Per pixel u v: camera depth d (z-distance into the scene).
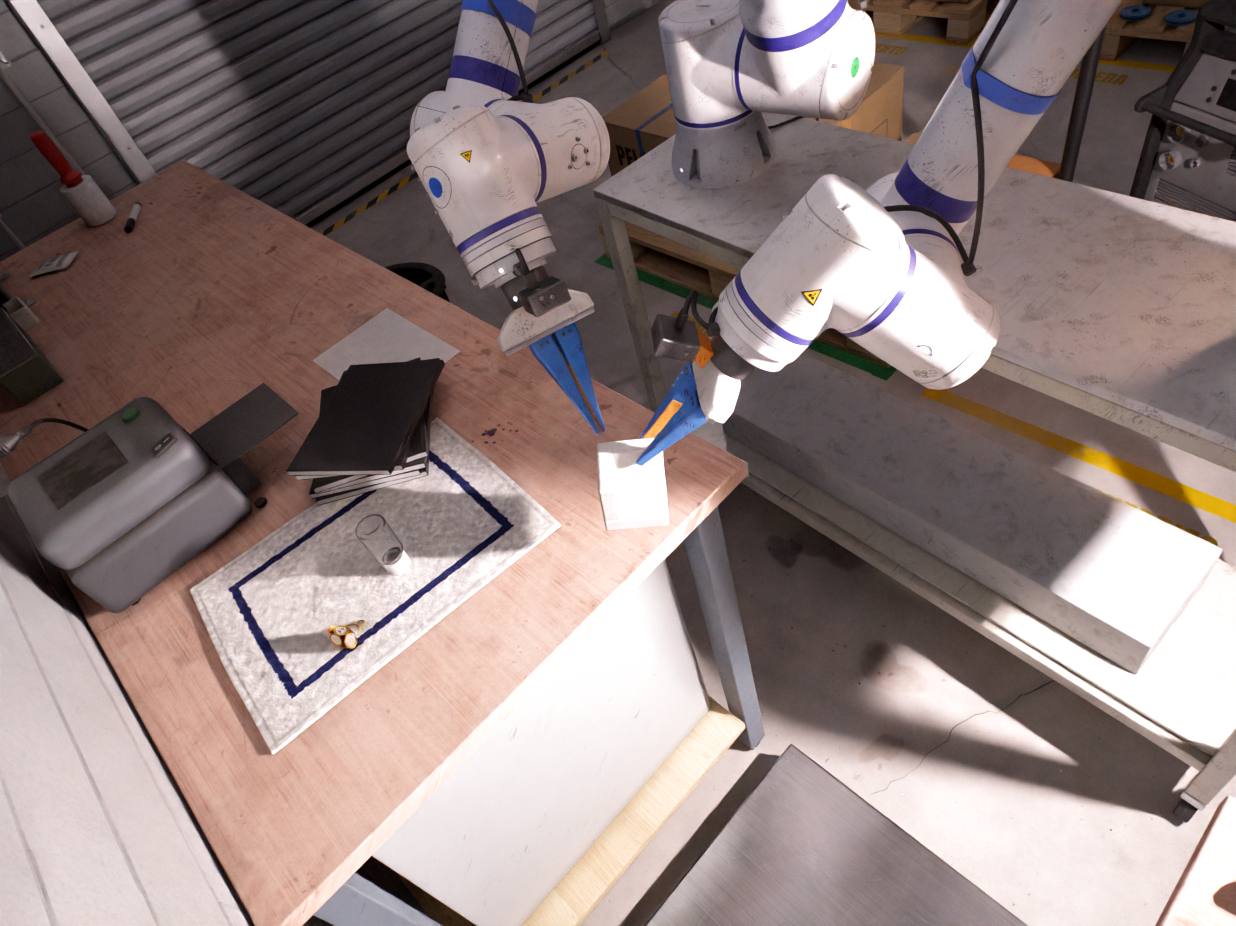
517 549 1.024
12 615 0.904
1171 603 1.359
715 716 1.550
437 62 3.828
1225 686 1.347
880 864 1.406
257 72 3.317
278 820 0.854
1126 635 1.344
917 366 0.763
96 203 2.005
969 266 0.780
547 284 0.814
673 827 1.603
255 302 1.603
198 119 3.225
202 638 1.047
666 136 2.484
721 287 2.626
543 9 4.108
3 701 0.716
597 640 1.149
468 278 3.133
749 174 1.479
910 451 1.695
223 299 1.641
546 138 0.868
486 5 0.921
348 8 3.446
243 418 1.215
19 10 2.693
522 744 1.126
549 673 0.928
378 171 3.832
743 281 0.751
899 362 0.768
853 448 1.734
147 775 0.874
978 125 0.699
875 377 2.299
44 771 0.679
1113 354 1.019
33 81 2.856
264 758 0.908
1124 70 3.082
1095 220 1.197
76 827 0.651
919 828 1.504
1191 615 1.438
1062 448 1.995
